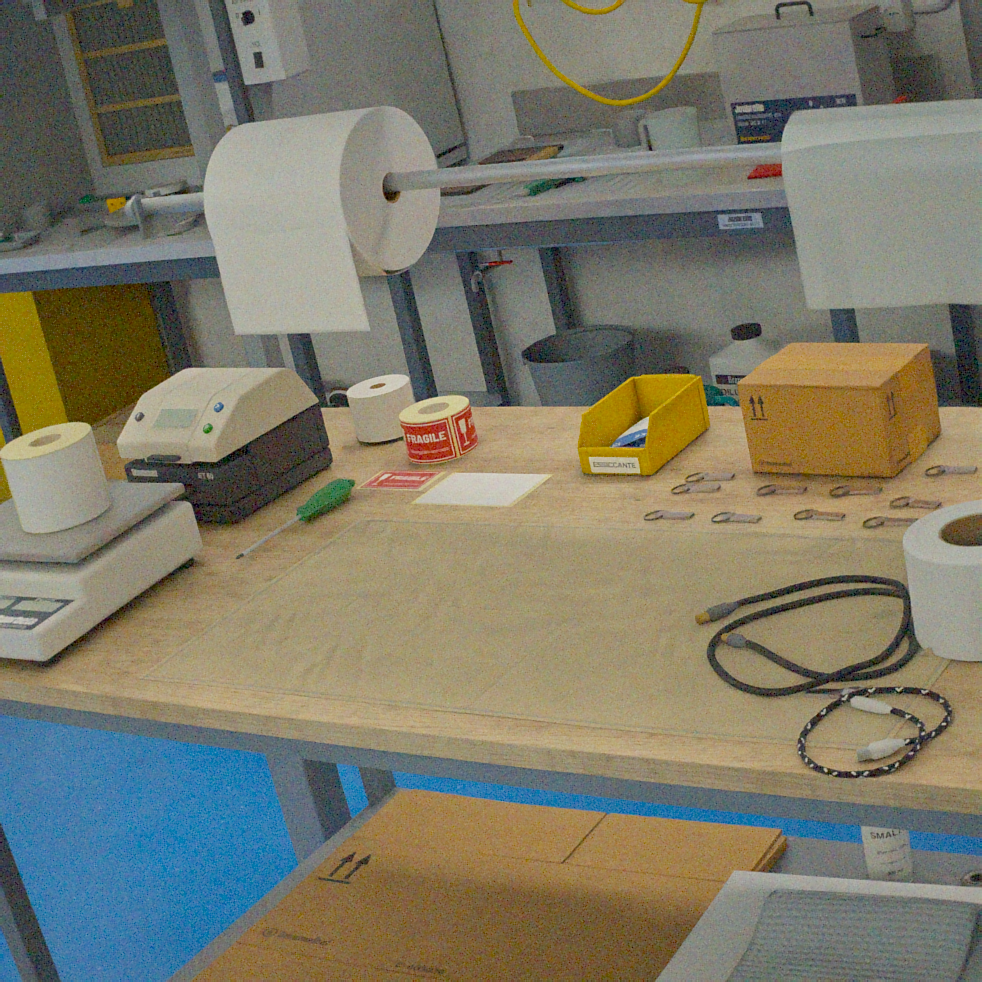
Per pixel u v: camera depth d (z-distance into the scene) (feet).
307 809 11.044
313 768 10.979
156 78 17.541
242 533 8.829
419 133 8.804
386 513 8.671
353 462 9.416
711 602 7.089
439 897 9.677
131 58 17.610
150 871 12.271
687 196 13.192
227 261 8.859
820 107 13.571
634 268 16.502
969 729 5.837
